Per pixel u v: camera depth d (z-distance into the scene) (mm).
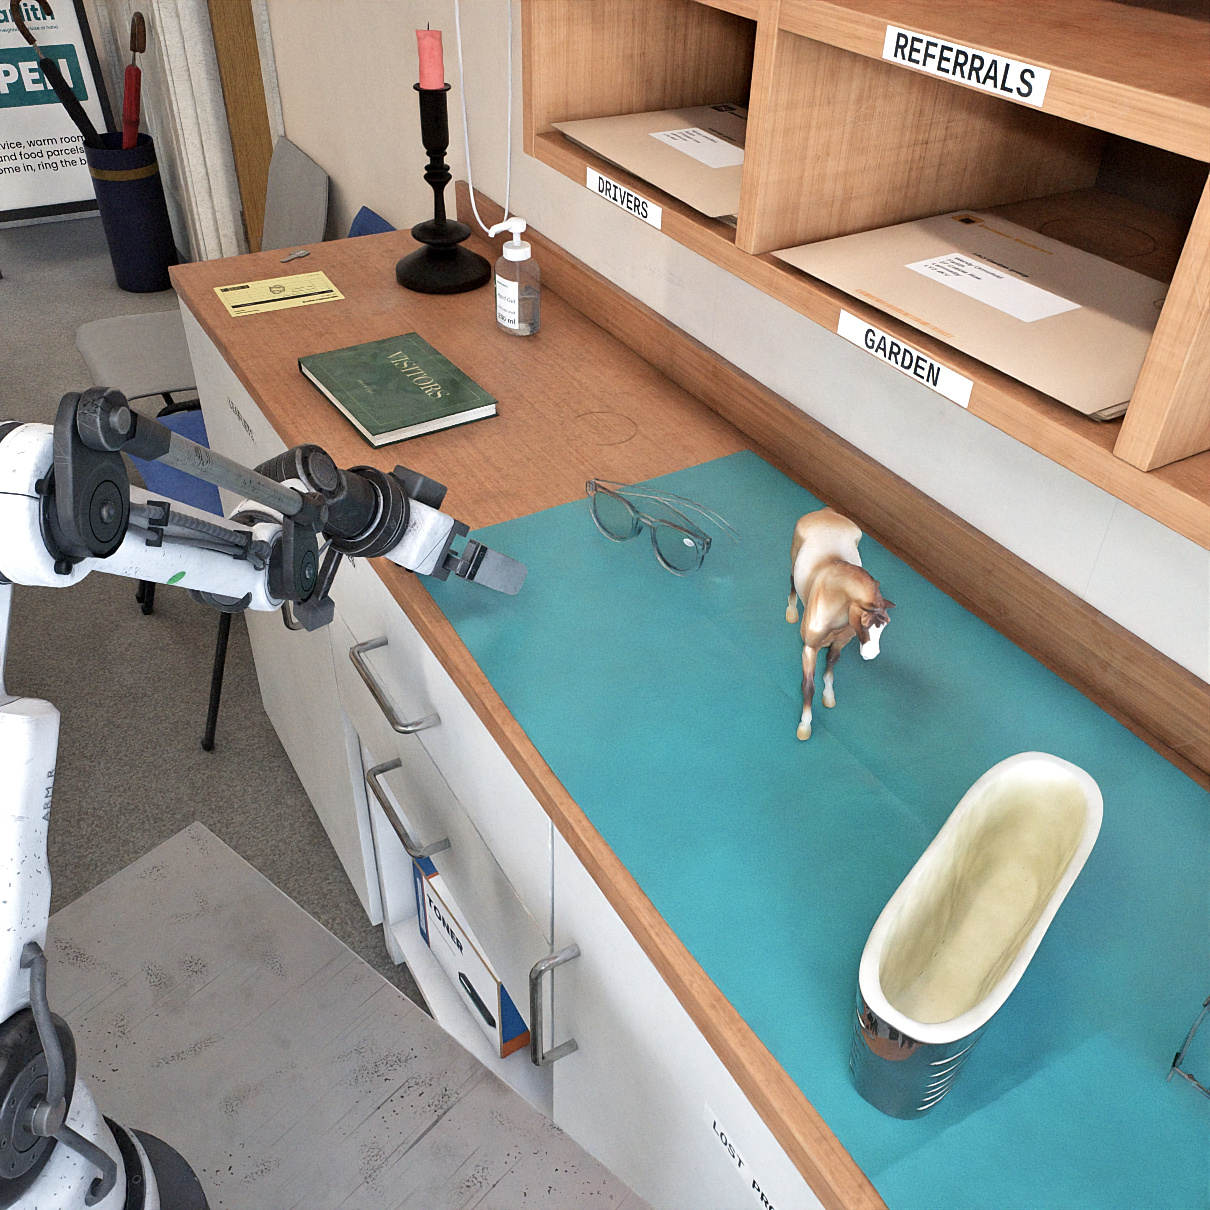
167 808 1988
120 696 2213
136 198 3588
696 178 770
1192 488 479
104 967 772
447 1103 701
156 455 494
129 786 2027
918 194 722
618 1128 914
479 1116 695
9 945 464
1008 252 678
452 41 1635
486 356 1386
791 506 1131
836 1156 614
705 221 728
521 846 925
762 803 814
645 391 1323
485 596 1001
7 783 463
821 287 645
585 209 1441
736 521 1107
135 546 546
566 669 925
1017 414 541
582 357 1391
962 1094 643
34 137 3731
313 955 783
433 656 991
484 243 1690
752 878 761
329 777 1660
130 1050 724
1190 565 829
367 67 1949
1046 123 745
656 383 1340
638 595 1006
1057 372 550
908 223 715
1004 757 858
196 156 3414
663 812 805
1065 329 590
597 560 1048
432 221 1543
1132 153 770
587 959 860
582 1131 1011
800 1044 665
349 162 2169
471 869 1089
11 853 466
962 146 719
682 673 925
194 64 3271
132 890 823
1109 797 828
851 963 710
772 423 1196
